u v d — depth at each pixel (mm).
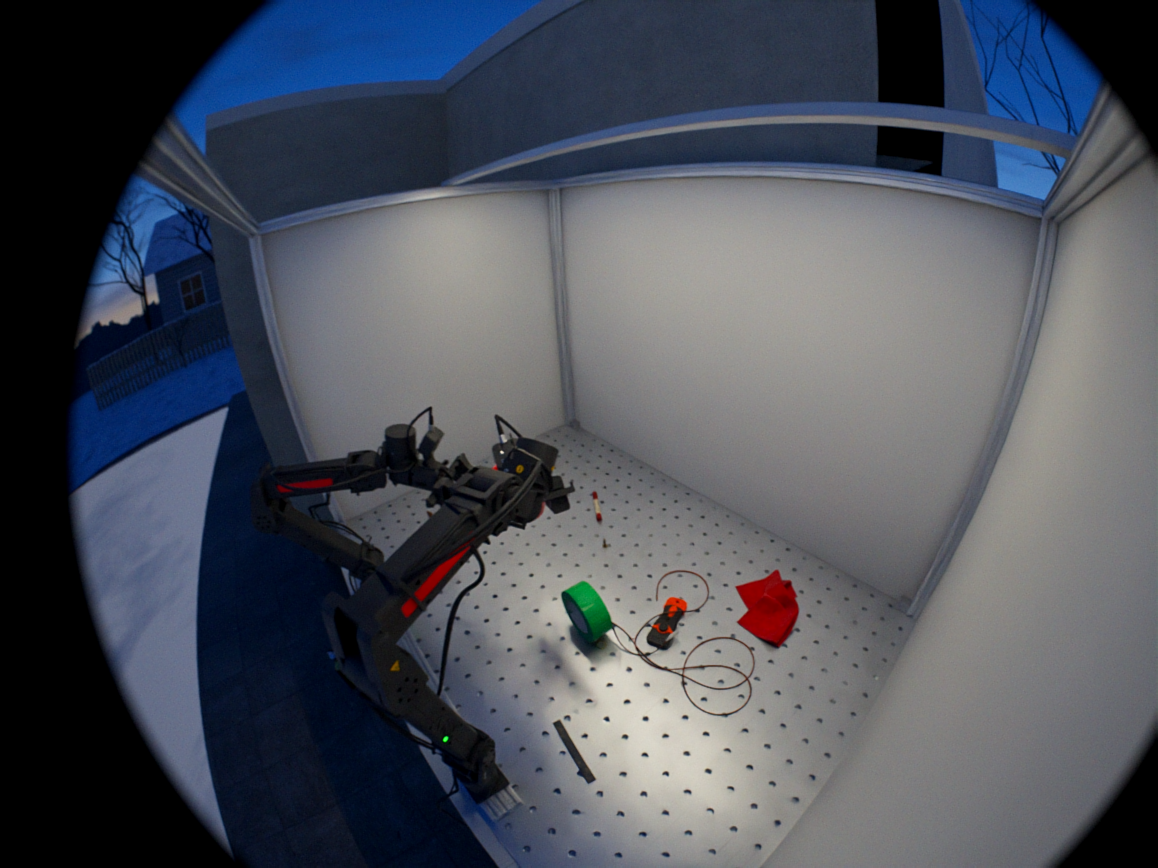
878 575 919
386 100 1446
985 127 233
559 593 952
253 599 1721
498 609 902
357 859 807
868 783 287
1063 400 249
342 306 929
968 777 118
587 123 1131
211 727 1009
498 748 622
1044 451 272
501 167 772
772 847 472
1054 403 281
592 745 643
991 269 540
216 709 1098
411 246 1006
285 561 2015
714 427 1148
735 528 1149
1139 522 81
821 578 980
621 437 1475
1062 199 261
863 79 595
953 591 492
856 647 800
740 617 893
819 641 823
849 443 872
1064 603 123
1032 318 501
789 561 1035
